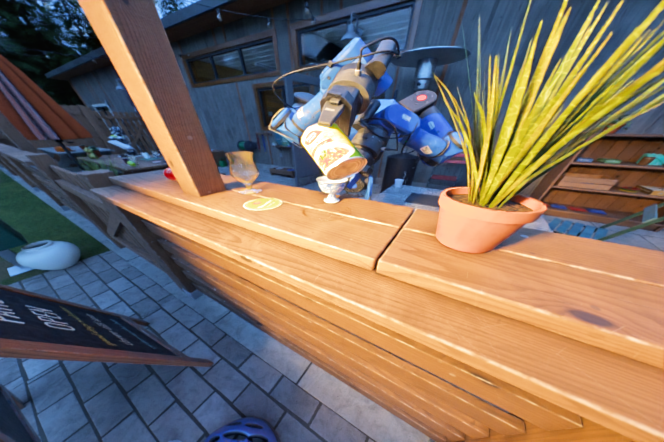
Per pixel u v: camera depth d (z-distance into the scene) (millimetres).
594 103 214
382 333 419
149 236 970
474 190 302
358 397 848
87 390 868
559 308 232
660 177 2175
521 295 250
